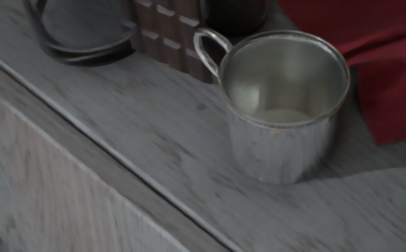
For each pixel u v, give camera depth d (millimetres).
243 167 604
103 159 620
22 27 694
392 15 684
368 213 584
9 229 790
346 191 595
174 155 617
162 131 629
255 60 607
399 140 617
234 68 597
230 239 576
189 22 614
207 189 599
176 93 650
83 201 646
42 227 731
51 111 647
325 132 574
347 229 577
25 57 675
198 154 616
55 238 723
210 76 638
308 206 589
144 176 609
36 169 676
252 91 620
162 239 589
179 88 652
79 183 635
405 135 619
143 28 654
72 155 624
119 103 646
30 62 672
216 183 602
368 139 620
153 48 655
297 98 627
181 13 617
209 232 586
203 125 631
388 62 637
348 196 592
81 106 645
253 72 612
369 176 601
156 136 627
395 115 630
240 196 595
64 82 659
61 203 677
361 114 633
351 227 578
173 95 649
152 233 595
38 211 718
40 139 642
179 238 581
